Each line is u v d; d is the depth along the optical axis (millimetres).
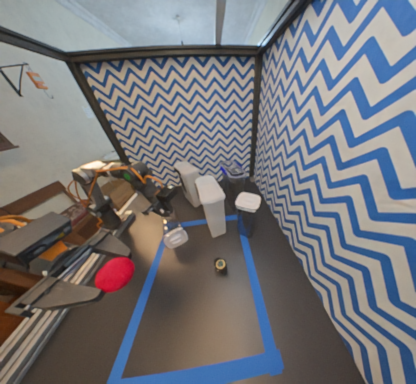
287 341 323
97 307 392
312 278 433
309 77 348
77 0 1352
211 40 2550
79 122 1491
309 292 417
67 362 290
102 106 673
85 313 378
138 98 682
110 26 1861
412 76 158
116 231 630
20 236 136
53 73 1225
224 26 2113
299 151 445
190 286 450
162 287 447
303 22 333
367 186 237
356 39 217
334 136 298
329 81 288
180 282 462
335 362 284
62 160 1290
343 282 308
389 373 210
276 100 556
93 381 267
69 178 1348
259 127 820
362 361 262
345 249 298
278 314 374
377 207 223
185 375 279
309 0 290
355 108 241
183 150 910
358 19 207
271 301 403
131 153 861
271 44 515
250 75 696
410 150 171
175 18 1843
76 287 171
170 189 424
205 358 303
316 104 339
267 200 830
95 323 358
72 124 1408
